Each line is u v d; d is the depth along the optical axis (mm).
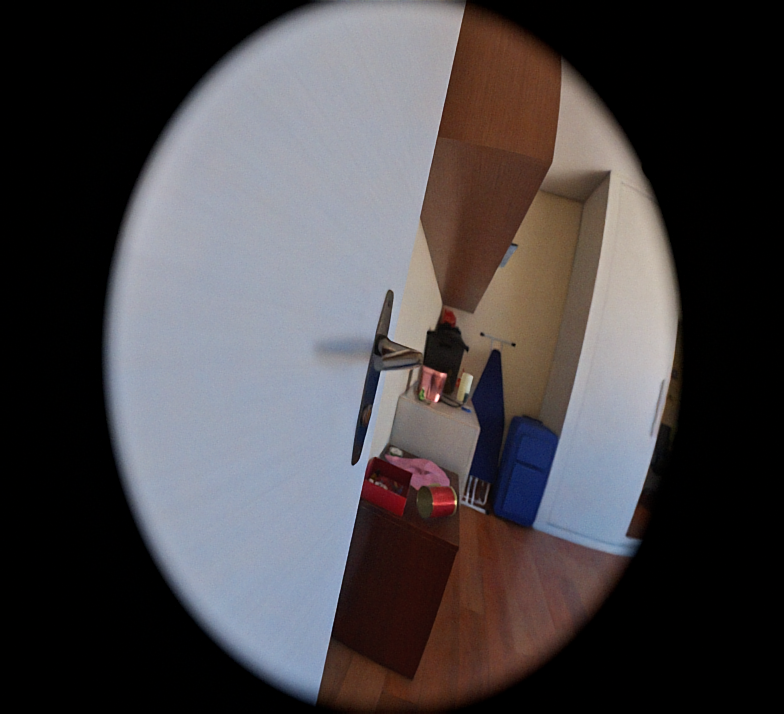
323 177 162
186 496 116
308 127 139
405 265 348
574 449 1980
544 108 455
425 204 814
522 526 2032
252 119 107
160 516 103
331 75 143
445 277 1632
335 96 152
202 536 129
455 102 499
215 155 96
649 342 1813
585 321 1974
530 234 2567
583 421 1961
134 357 84
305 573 264
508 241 859
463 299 2134
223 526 144
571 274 2463
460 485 1268
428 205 814
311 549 266
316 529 268
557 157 2025
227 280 117
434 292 1823
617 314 1882
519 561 1619
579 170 2042
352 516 373
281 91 116
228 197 107
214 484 133
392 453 1212
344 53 147
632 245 1833
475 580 1386
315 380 207
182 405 108
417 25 220
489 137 484
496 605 1247
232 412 136
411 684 808
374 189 226
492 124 482
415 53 232
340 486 305
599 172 1943
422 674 854
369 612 860
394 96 218
